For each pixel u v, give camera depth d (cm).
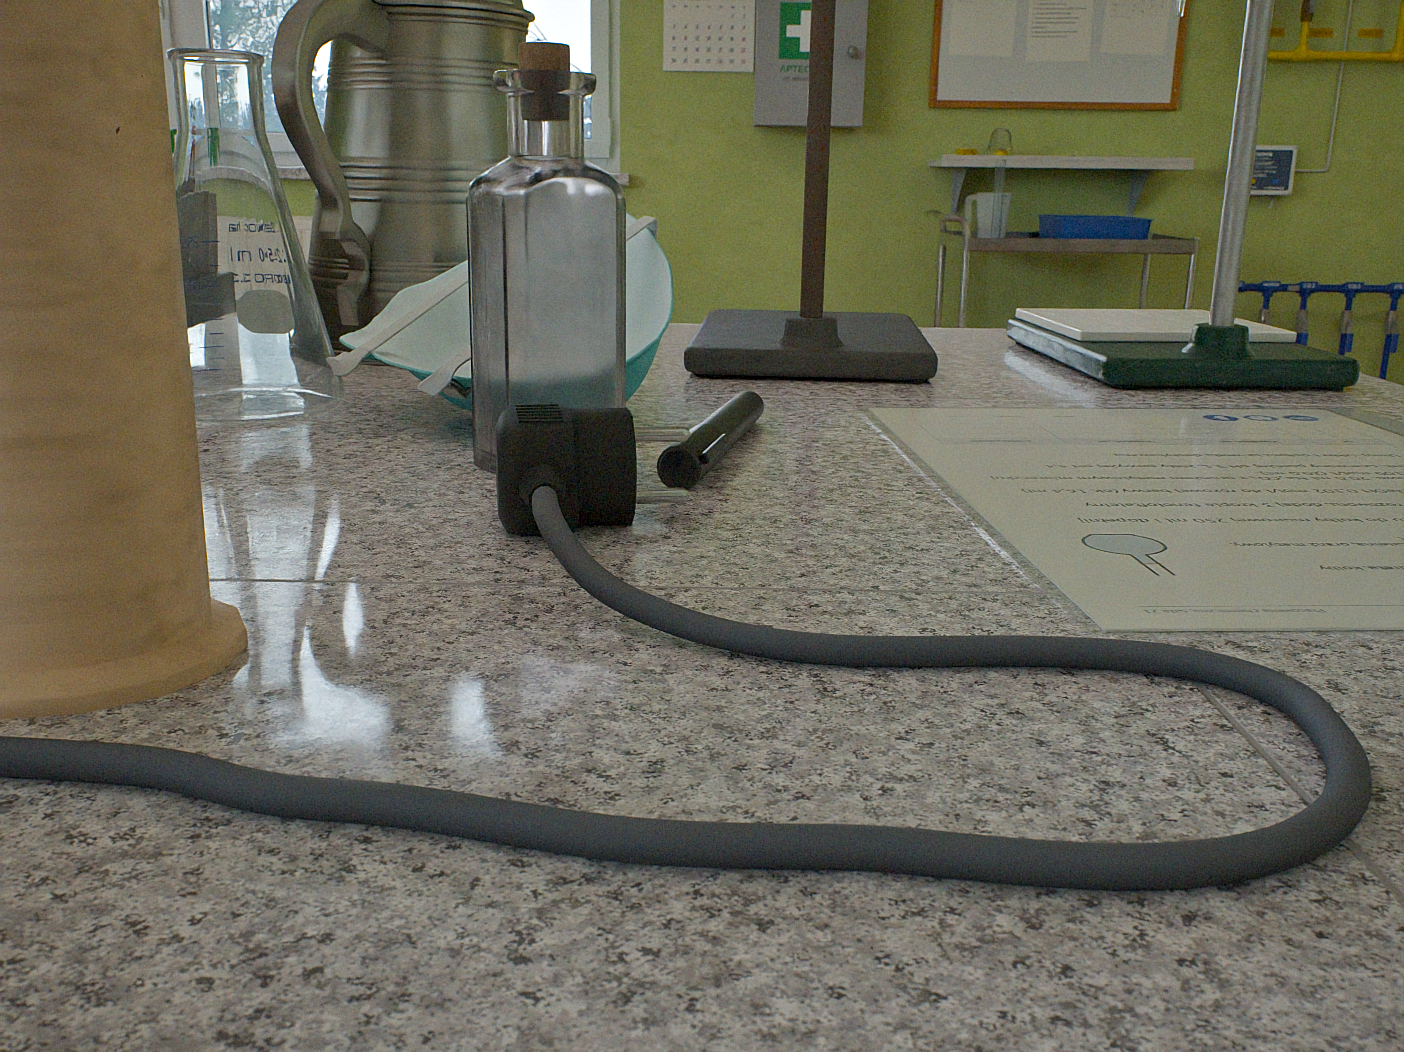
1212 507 43.0
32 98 23.8
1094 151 451.6
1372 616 32.6
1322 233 458.5
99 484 25.8
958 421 57.1
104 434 25.7
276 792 21.6
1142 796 23.2
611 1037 16.5
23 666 26.1
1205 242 459.3
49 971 17.7
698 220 458.0
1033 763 24.4
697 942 18.6
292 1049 16.2
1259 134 450.1
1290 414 59.9
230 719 25.7
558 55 43.5
